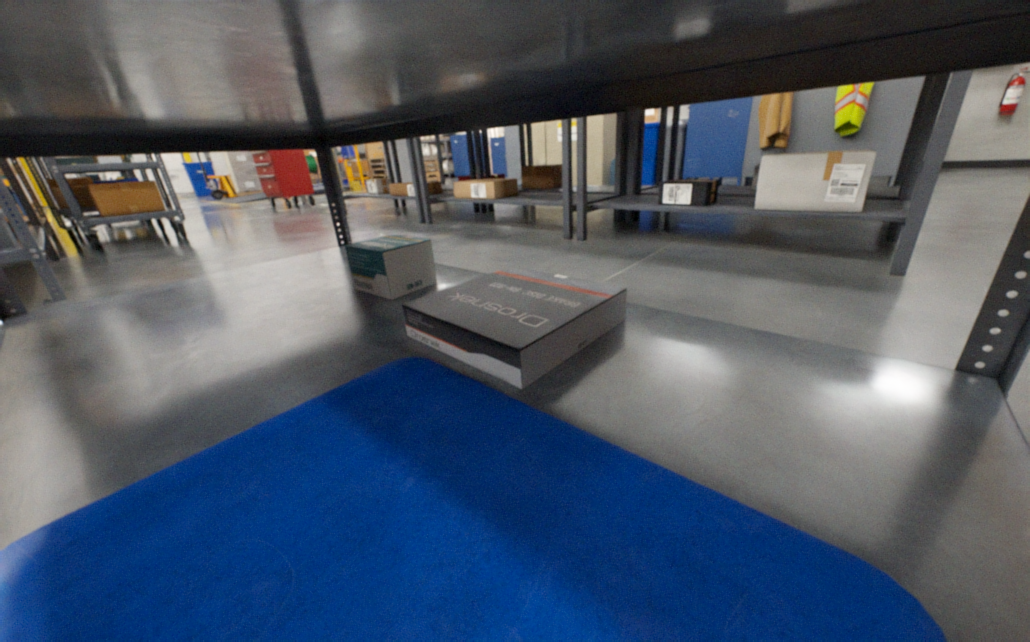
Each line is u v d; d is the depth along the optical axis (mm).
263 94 590
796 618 250
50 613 279
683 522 318
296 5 273
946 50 446
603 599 267
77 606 283
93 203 3315
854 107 3216
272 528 335
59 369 683
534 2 294
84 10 261
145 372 655
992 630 254
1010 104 4564
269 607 275
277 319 850
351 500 358
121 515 357
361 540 319
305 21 304
